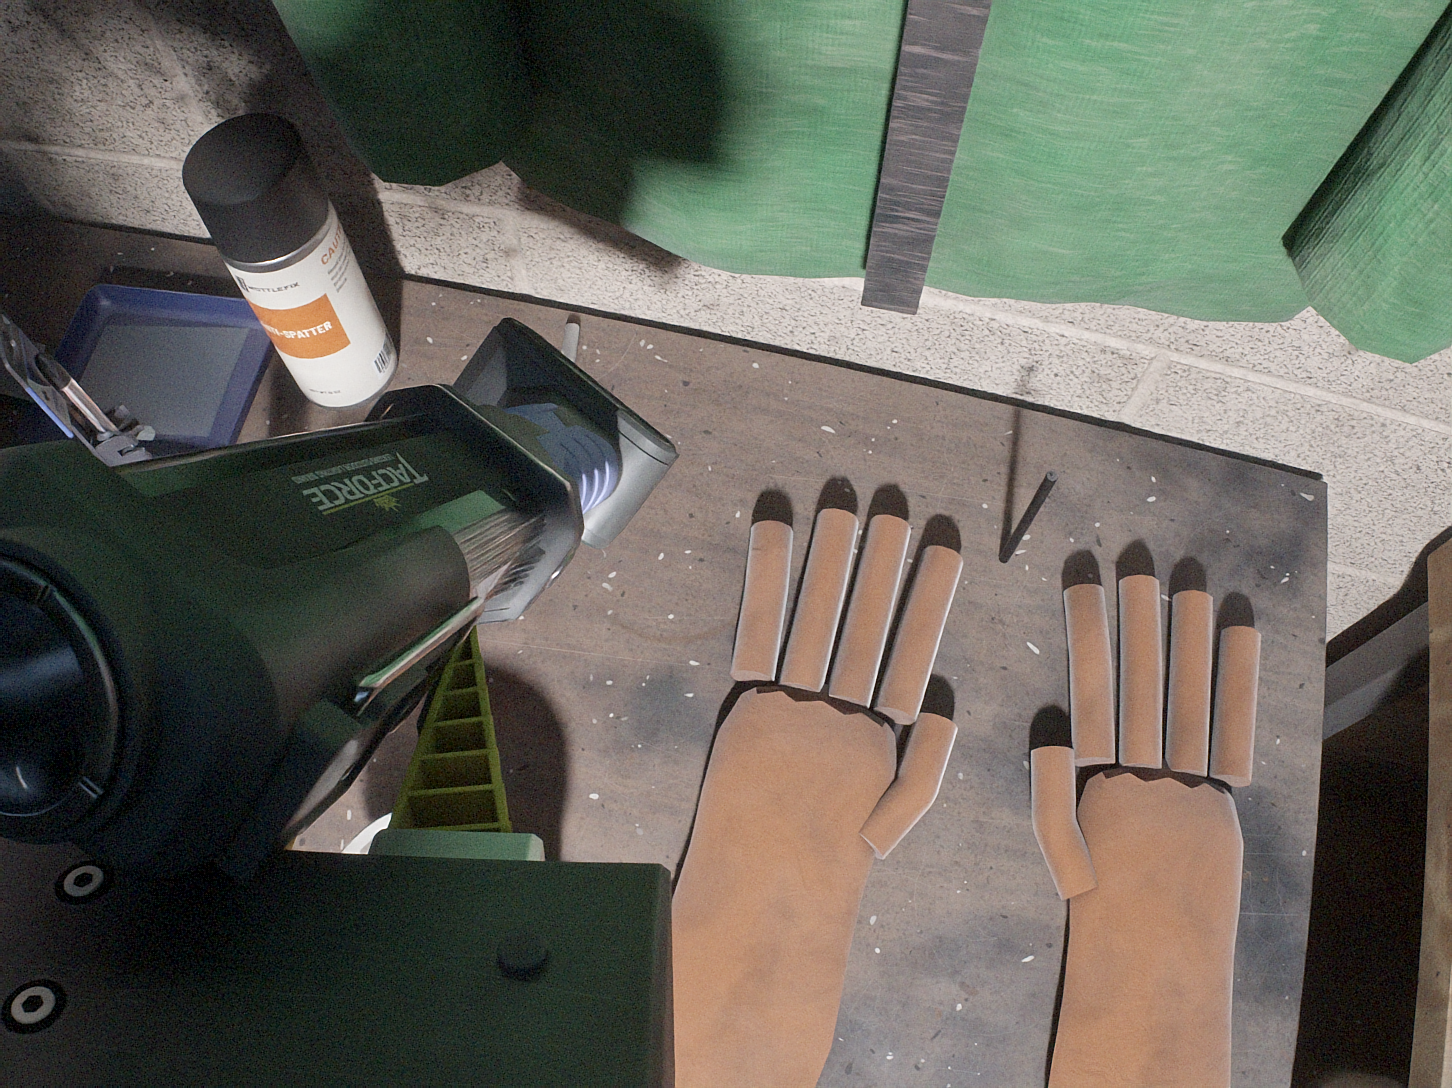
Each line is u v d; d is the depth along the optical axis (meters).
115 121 0.643
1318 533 0.665
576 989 0.122
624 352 0.705
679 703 0.609
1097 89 0.341
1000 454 0.682
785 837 0.552
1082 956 0.536
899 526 0.633
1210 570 0.652
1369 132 0.351
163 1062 0.107
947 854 0.578
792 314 0.686
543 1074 0.111
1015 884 0.572
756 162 0.422
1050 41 0.327
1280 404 0.640
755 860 0.547
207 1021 0.113
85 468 0.127
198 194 0.498
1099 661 0.599
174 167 0.681
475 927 0.129
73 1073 0.104
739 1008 0.517
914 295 0.443
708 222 0.465
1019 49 0.335
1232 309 0.480
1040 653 0.627
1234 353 0.610
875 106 0.384
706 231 0.472
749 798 0.561
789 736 0.575
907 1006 0.544
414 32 0.346
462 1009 0.118
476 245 0.693
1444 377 0.575
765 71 0.372
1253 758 0.603
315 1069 0.109
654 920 0.132
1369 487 0.692
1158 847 0.553
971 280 0.473
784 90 0.381
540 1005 0.120
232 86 0.594
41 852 0.133
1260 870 0.576
